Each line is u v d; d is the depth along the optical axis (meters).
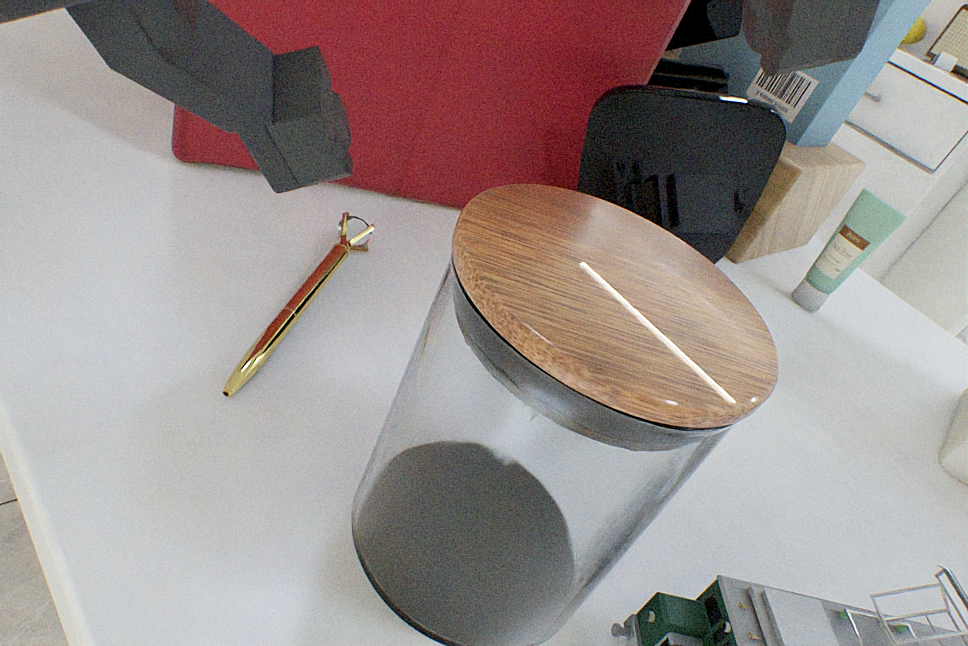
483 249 0.179
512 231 0.192
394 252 0.399
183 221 0.352
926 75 1.536
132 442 0.246
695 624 0.231
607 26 0.395
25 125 0.366
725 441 0.374
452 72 0.392
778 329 0.502
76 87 0.412
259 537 0.236
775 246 0.597
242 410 0.274
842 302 0.586
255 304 0.324
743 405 0.167
